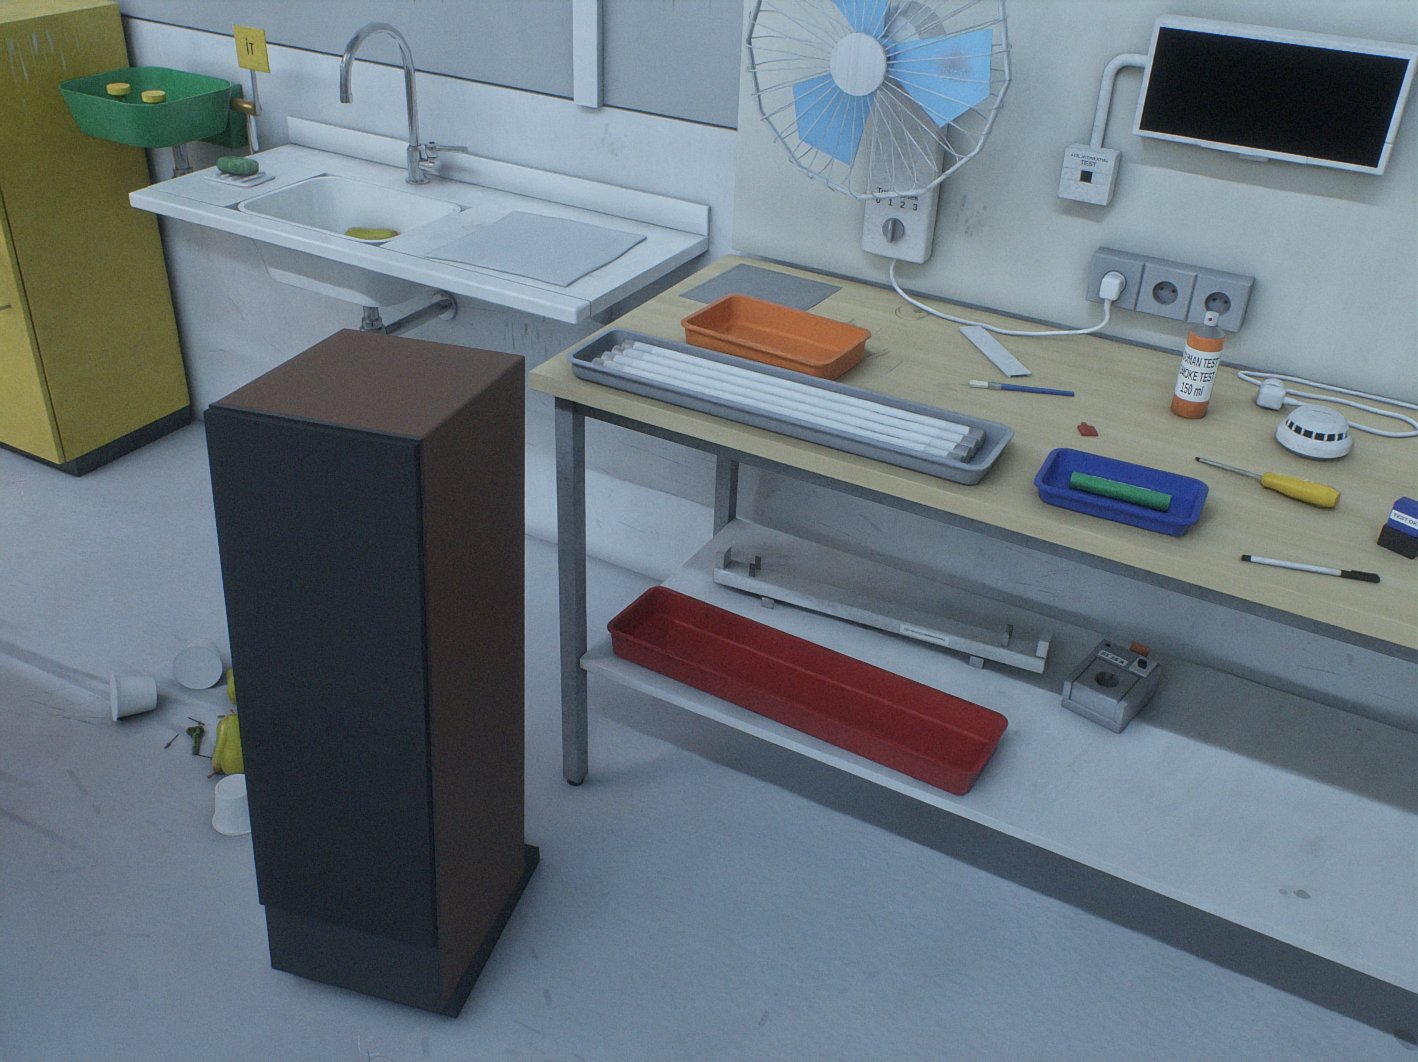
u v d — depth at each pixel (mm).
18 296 3125
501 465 1844
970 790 2106
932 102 2031
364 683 1737
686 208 2629
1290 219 2051
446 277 2405
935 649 2423
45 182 3097
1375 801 2119
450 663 1787
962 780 2069
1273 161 2027
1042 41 2116
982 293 2353
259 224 2599
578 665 2367
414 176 2844
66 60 3056
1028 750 2193
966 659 2401
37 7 3049
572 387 2042
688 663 2263
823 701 2275
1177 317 2163
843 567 2646
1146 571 1741
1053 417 2002
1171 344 2227
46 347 3224
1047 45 2115
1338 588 1628
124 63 3189
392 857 1857
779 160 2433
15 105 2979
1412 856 2018
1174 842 2024
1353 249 2026
